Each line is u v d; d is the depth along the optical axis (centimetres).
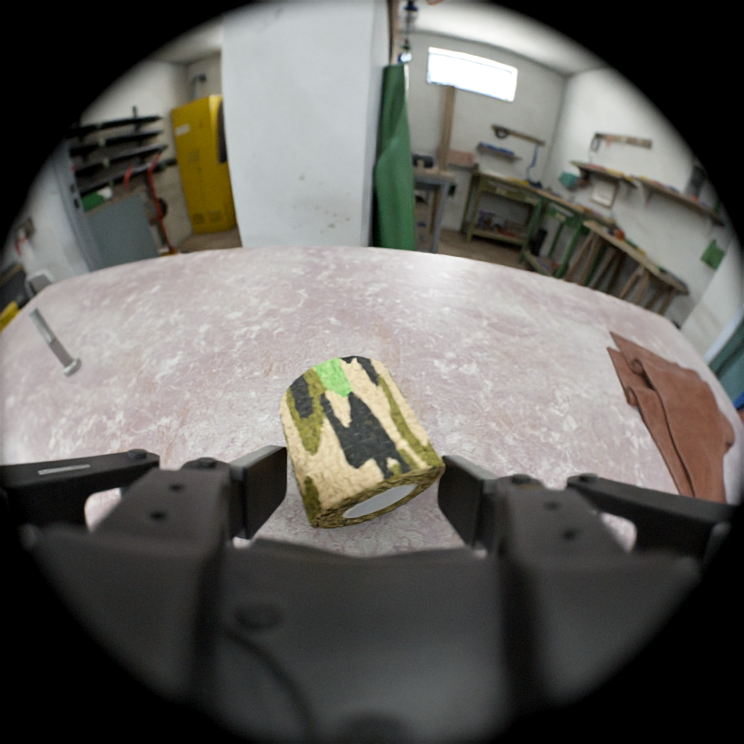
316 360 16.6
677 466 10.9
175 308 20.5
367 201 59.6
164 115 142.9
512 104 167.5
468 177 247.9
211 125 172.6
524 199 219.9
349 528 10.0
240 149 37.8
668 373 16.2
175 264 27.9
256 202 47.3
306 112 33.1
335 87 29.3
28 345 16.1
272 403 14.2
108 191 72.1
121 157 108.4
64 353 12.8
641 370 17.3
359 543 9.6
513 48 105.2
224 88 26.6
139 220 86.9
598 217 130.5
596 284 162.2
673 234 82.4
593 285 165.5
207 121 167.8
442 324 20.2
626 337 22.8
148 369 15.1
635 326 25.4
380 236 90.4
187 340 17.4
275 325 18.9
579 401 15.5
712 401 11.1
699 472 9.2
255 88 27.9
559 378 16.9
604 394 16.1
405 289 23.6
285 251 29.2
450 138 204.1
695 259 69.7
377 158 75.7
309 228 52.4
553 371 17.4
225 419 13.2
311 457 7.6
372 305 21.3
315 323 19.3
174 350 16.6
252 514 6.1
